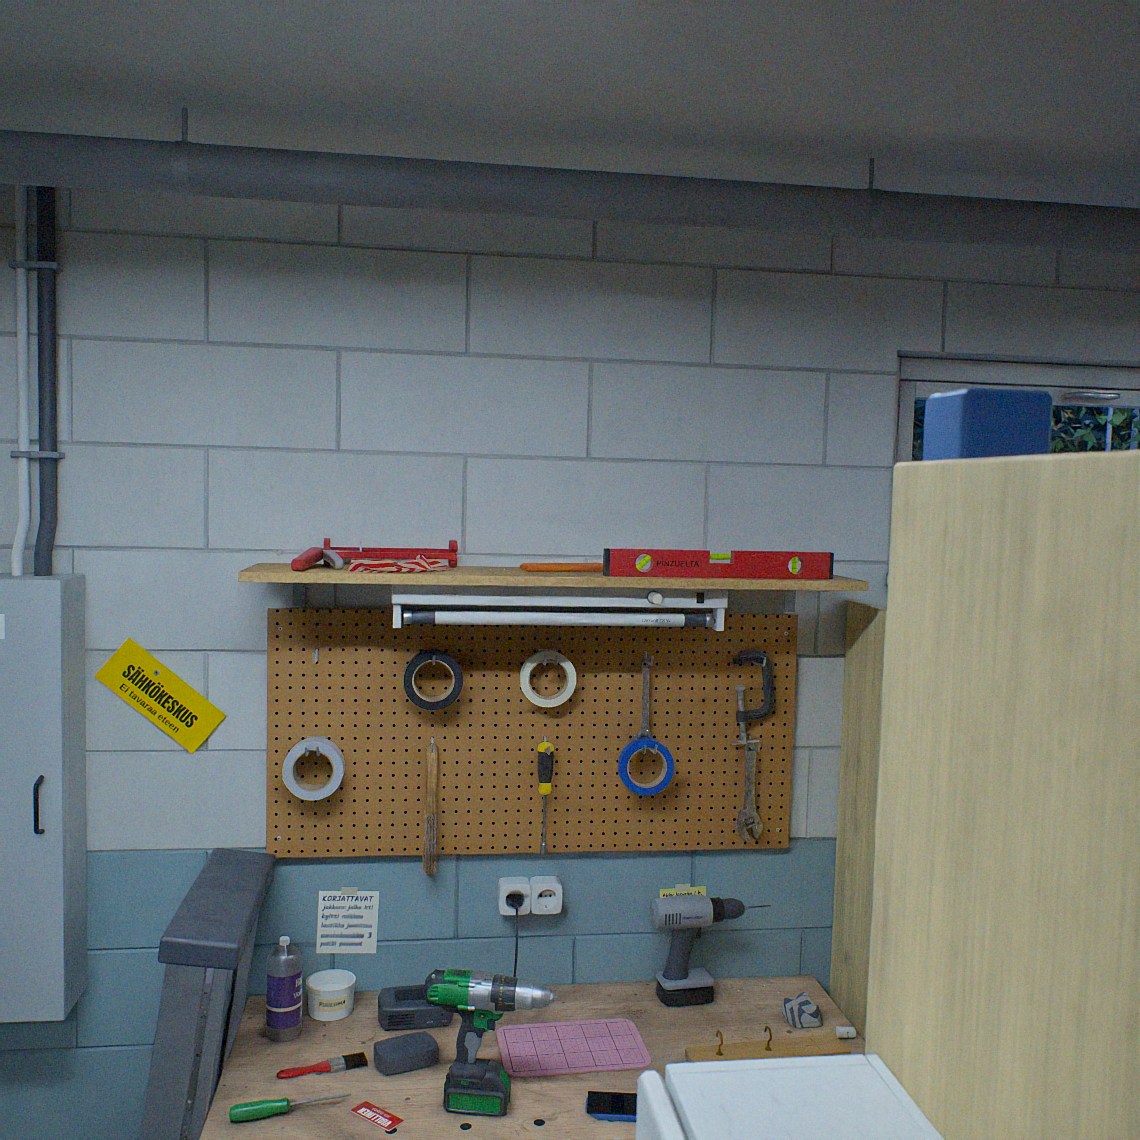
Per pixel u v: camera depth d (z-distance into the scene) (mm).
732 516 2229
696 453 2208
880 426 2258
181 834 2127
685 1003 2166
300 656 2109
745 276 2194
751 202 1723
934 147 1717
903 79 1443
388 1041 1939
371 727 2138
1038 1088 337
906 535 436
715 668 2226
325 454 2107
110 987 2131
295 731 2119
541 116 1624
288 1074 1864
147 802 2113
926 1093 411
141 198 2025
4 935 1959
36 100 1614
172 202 2033
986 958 369
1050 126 1607
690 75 1449
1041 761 338
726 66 1416
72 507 2051
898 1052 435
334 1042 1991
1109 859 304
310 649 2110
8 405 2021
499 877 2221
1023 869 347
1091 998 311
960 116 1576
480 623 1991
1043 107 1531
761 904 2305
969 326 2267
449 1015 2060
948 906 396
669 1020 2109
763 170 1863
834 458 2249
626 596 2004
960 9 1233
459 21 1301
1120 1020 298
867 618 2169
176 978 1695
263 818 2146
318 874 2170
